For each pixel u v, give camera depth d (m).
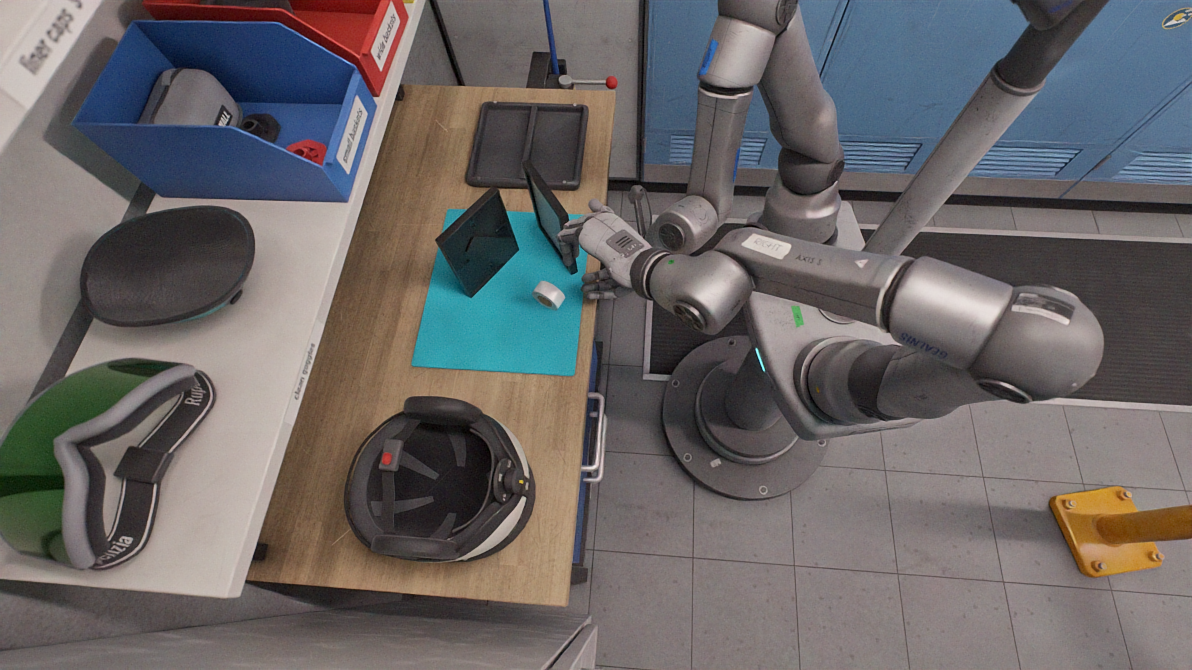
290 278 0.593
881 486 1.708
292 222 0.622
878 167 1.897
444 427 0.831
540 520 0.886
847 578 1.607
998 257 2.019
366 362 1.005
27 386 0.565
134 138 0.550
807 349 0.993
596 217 0.717
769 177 1.976
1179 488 1.681
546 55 1.375
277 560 0.873
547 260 1.077
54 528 0.409
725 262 0.593
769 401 1.372
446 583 0.852
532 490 0.898
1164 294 1.938
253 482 0.506
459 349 1.006
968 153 0.645
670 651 1.545
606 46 1.557
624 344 1.924
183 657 0.571
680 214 0.769
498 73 1.671
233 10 0.602
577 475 0.913
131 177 0.665
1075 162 1.802
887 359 0.783
